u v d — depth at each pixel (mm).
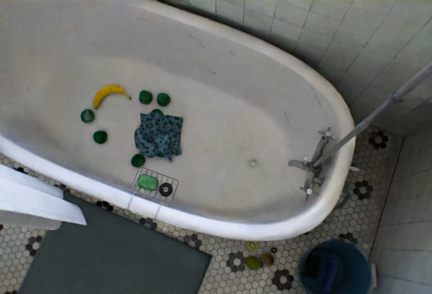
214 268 1976
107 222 2006
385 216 1969
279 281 1963
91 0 1654
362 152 2085
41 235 2007
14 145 1501
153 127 1876
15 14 1701
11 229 2013
